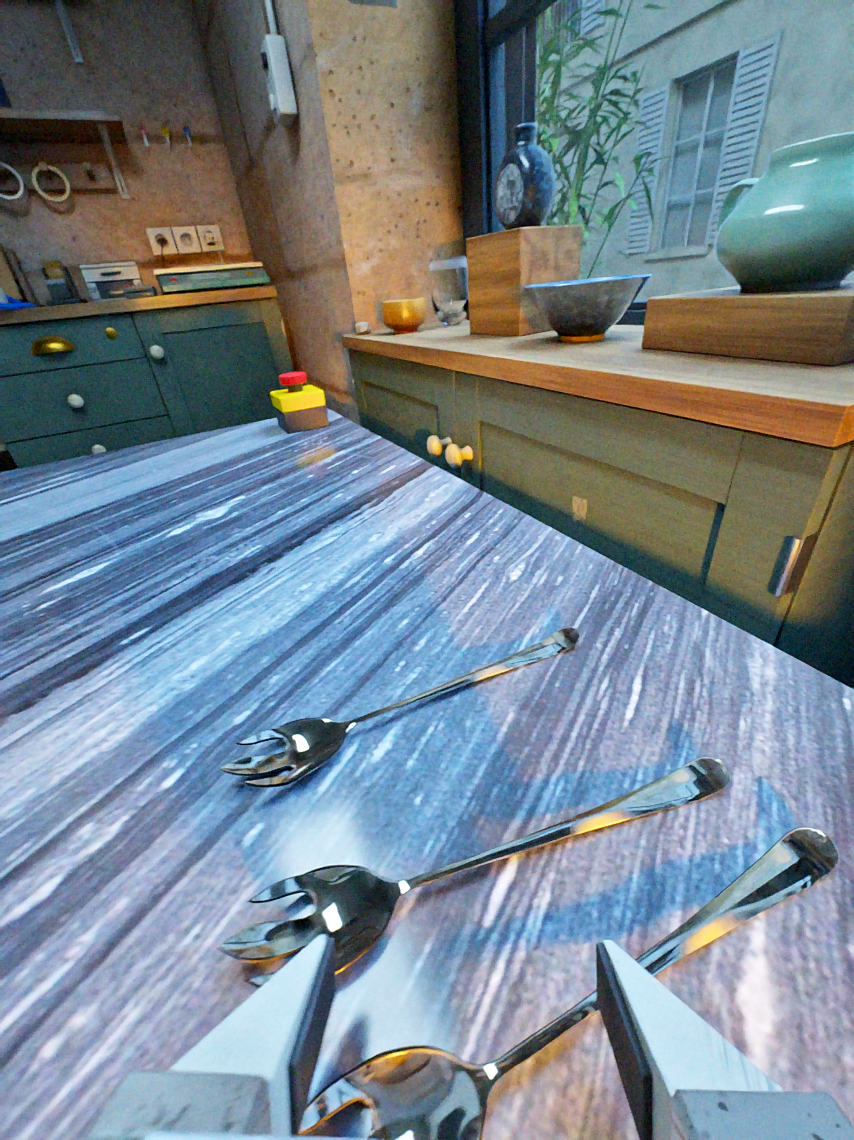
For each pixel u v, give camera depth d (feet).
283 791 0.651
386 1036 0.429
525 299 2.326
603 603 0.949
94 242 5.397
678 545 1.420
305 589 1.093
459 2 2.944
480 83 3.002
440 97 3.188
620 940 0.474
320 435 2.271
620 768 0.636
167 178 5.445
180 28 4.991
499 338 2.390
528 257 2.241
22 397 4.278
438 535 1.267
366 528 1.343
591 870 0.532
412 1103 0.387
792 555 1.107
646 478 1.450
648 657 0.809
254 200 5.193
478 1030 0.427
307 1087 0.334
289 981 0.363
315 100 3.007
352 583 1.098
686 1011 0.330
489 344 2.215
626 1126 0.371
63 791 0.682
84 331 4.278
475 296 2.560
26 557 1.378
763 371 1.223
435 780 0.645
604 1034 0.417
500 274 2.356
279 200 4.367
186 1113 0.260
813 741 0.645
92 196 5.232
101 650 0.962
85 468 2.138
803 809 0.568
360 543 1.267
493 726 0.714
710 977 0.444
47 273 5.017
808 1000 0.424
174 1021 0.451
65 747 0.752
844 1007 0.418
